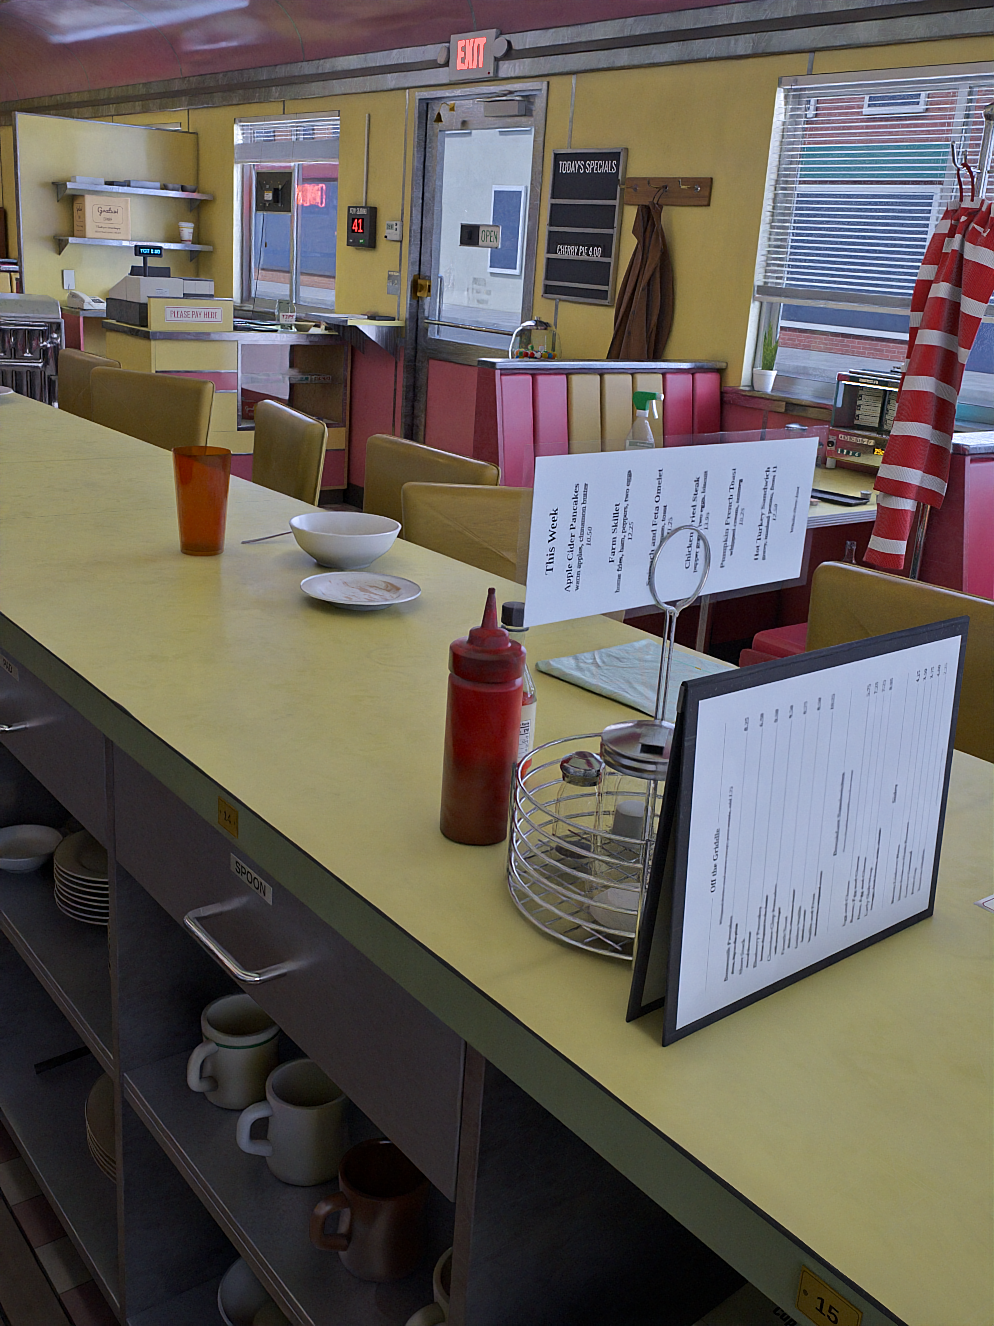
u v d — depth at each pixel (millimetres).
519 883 916
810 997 842
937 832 938
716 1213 674
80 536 1938
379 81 6246
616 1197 993
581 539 812
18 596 1611
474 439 4271
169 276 6351
